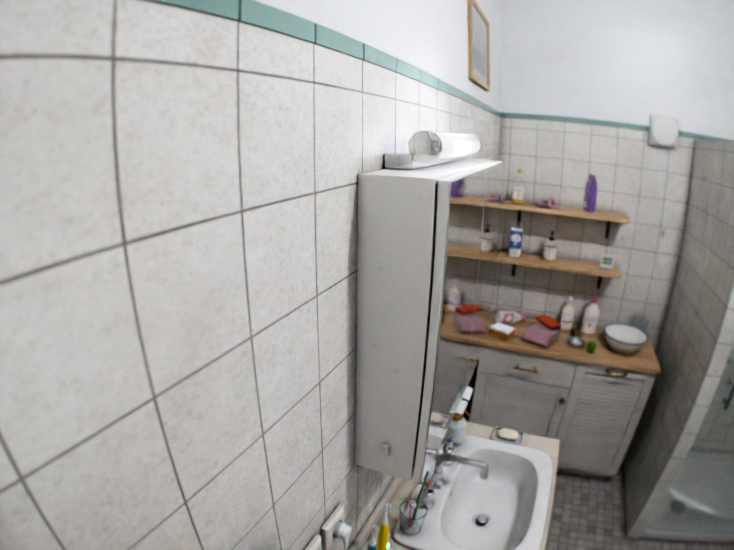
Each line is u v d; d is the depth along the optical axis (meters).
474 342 1.121
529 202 2.252
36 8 0.207
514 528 1.115
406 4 0.788
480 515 1.182
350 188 0.673
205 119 0.380
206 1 0.343
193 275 0.398
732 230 1.230
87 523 0.290
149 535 0.359
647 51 1.709
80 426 0.290
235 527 0.498
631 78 1.799
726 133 1.605
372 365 0.774
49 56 0.229
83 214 0.282
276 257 0.520
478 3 1.460
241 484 0.504
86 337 0.295
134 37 0.289
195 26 0.342
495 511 1.206
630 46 1.747
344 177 0.649
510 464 1.316
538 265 2.144
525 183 2.240
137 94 0.306
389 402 0.779
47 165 0.247
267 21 0.426
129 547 0.333
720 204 1.366
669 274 1.957
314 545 0.709
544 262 2.163
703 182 1.583
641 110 1.822
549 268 2.119
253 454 0.523
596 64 1.870
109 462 0.317
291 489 0.628
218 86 0.386
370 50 0.662
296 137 0.520
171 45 0.324
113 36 0.272
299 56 0.496
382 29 0.701
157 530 0.370
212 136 0.392
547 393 2.079
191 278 0.396
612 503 1.870
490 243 1.129
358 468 0.896
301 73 0.506
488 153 1.895
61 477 0.270
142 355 0.349
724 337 1.233
